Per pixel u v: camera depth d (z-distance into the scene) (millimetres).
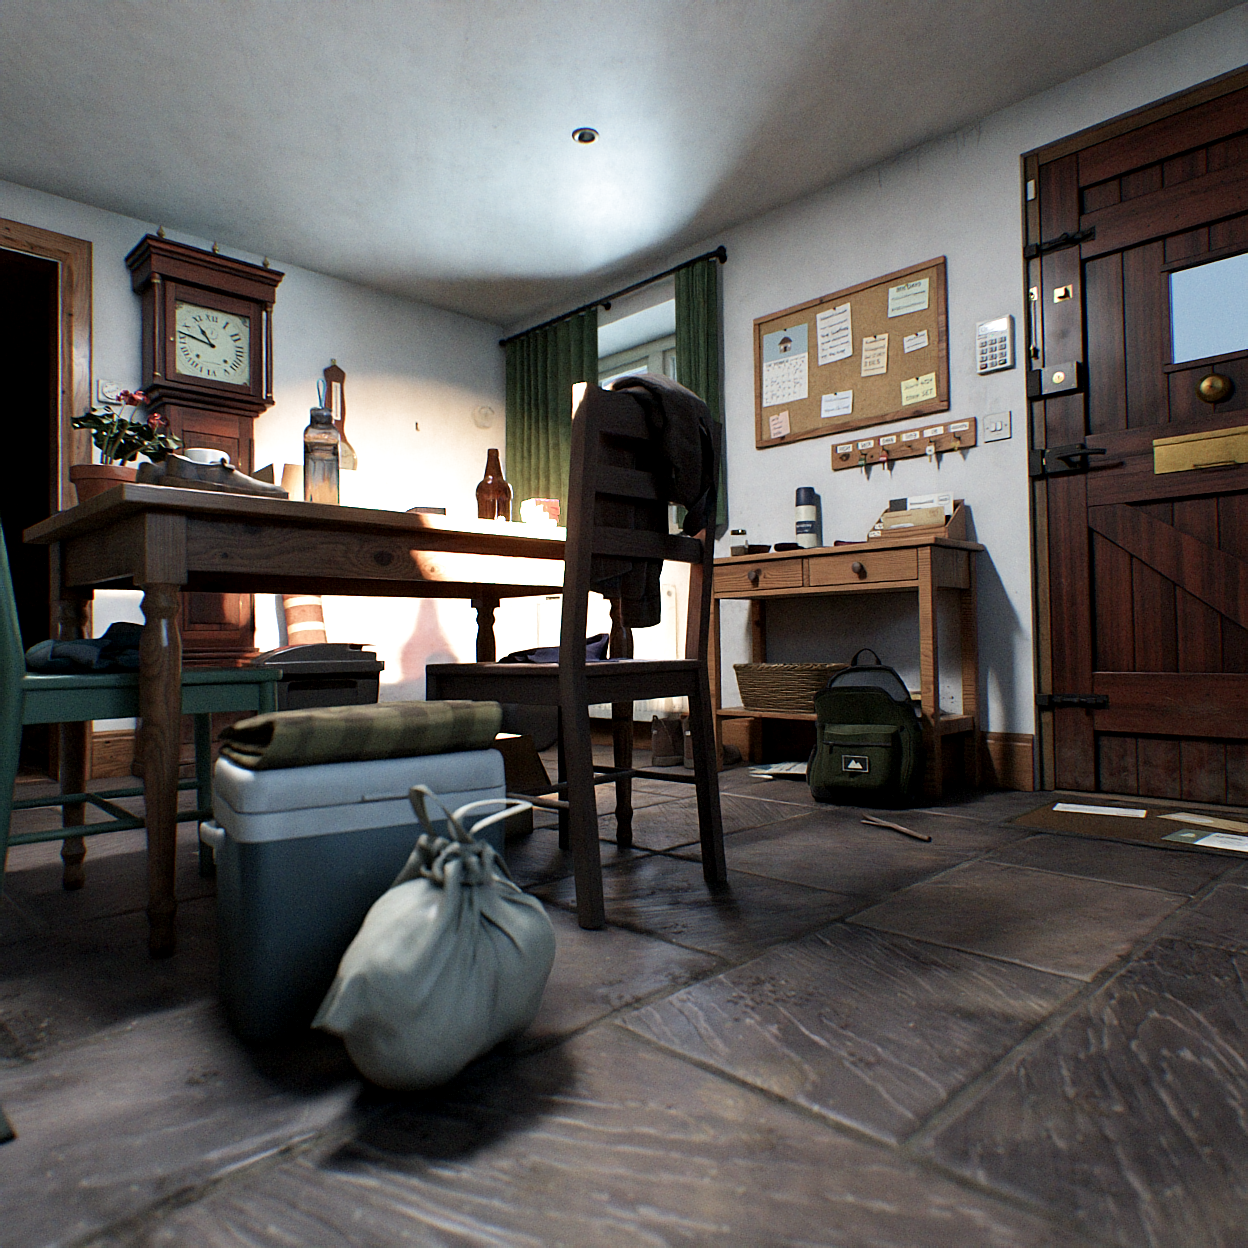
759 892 1721
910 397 3079
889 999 1204
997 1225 741
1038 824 2267
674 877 1838
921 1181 803
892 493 3141
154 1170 836
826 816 2446
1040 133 2782
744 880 1807
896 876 1823
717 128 2952
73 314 3333
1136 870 1841
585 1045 1083
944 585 2746
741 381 3631
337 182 3259
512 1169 830
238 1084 1000
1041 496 2803
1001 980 1262
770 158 3141
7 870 1985
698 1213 762
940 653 3010
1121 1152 841
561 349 4341
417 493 4384
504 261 3957
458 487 4556
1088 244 2707
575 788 1538
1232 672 2454
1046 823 2276
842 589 2888
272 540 1542
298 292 3980
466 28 2453
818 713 2639
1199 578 2494
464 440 4590
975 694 2863
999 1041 1073
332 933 1138
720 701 3291
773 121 2917
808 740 3365
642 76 2673
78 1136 897
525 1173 823
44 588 7045
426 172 3199
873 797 2559
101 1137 894
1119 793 2661
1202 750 2505
